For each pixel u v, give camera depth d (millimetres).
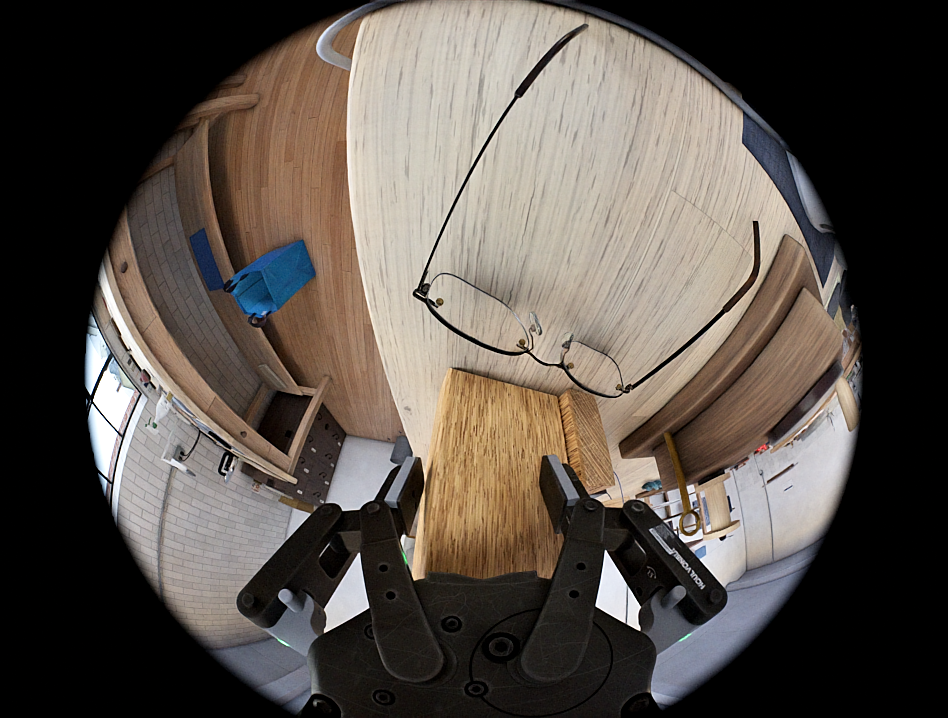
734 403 106
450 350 139
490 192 71
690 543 1350
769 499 1189
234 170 387
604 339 123
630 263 86
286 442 1414
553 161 59
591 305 107
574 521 64
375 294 110
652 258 81
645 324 111
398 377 162
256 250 782
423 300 85
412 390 173
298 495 1471
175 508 389
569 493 80
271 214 654
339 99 322
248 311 759
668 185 52
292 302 1072
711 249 66
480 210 77
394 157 59
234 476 1069
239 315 885
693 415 147
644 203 63
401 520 81
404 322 124
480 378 151
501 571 81
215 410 575
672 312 101
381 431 2295
